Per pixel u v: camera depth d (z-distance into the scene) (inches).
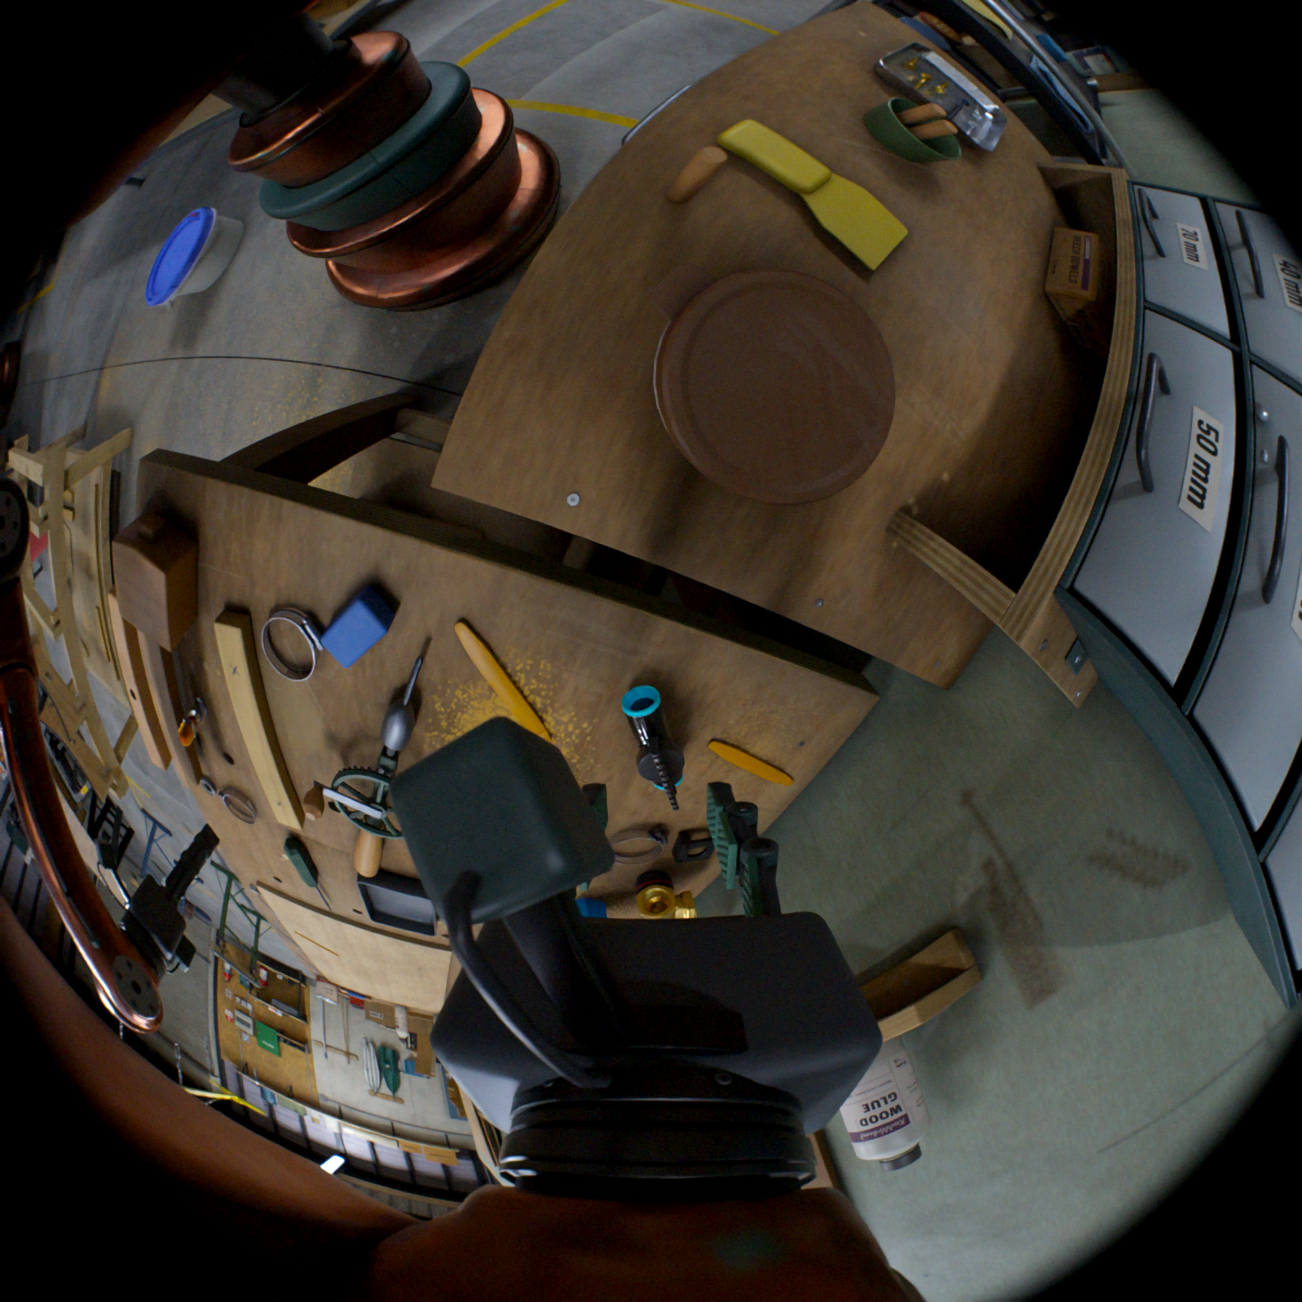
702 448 6.18
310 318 22.57
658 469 8.63
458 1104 67.25
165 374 13.45
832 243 6.09
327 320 23.67
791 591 10.84
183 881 5.95
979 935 9.87
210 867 64.27
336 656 10.20
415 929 20.00
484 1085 2.03
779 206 5.50
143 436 15.77
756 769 17.26
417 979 27.55
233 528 7.96
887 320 7.27
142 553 5.02
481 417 7.28
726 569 10.17
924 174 4.31
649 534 9.37
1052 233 4.32
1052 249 4.78
